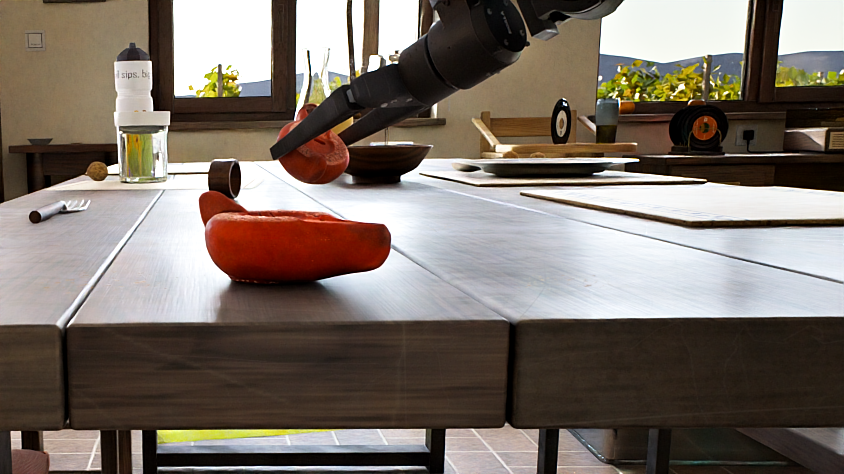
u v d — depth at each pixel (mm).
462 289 510
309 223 508
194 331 426
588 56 4346
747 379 419
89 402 434
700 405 422
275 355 426
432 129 4429
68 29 4411
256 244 510
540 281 523
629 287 498
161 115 1612
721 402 422
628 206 932
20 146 4174
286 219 511
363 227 493
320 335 424
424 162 2462
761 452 2664
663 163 4001
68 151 4170
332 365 426
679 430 2671
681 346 418
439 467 2646
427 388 426
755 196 1033
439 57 825
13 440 3005
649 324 417
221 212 557
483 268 575
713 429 2663
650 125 4389
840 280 510
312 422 431
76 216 998
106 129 4485
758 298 461
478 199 1138
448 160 2588
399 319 426
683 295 472
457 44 810
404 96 868
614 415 424
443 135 4432
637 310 436
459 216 920
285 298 484
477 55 805
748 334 416
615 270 558
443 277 552
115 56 4425
